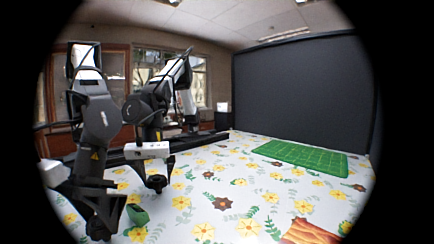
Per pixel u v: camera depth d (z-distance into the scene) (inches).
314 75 24.98
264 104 36.35
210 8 62.05
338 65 20.49
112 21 60.94
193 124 31.02
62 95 53.55
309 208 10.20
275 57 31.50
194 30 88.20
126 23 67.07
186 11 64.15
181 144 26.87
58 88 51.41
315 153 22.64
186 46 99.05
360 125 18.66
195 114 28.51
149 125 12.72
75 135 15.59
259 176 17.20
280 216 10.03
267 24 75.20
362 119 18.25
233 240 8.26
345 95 20.49
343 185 12.10
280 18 65.69
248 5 57.64
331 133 23.68
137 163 11.72
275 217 10.03
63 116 55.33
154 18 67.52
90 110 5.97
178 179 17.05
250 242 7.93
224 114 114.26
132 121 10.20
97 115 6.23
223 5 59.13
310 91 26.34
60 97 50.40
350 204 8.95
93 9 45.04
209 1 55.81
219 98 127.59
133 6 52.49
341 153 20.95
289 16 61.74
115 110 7.14
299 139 29.75
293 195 12.54
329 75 22.42
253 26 80.10
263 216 10.37
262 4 55.23
